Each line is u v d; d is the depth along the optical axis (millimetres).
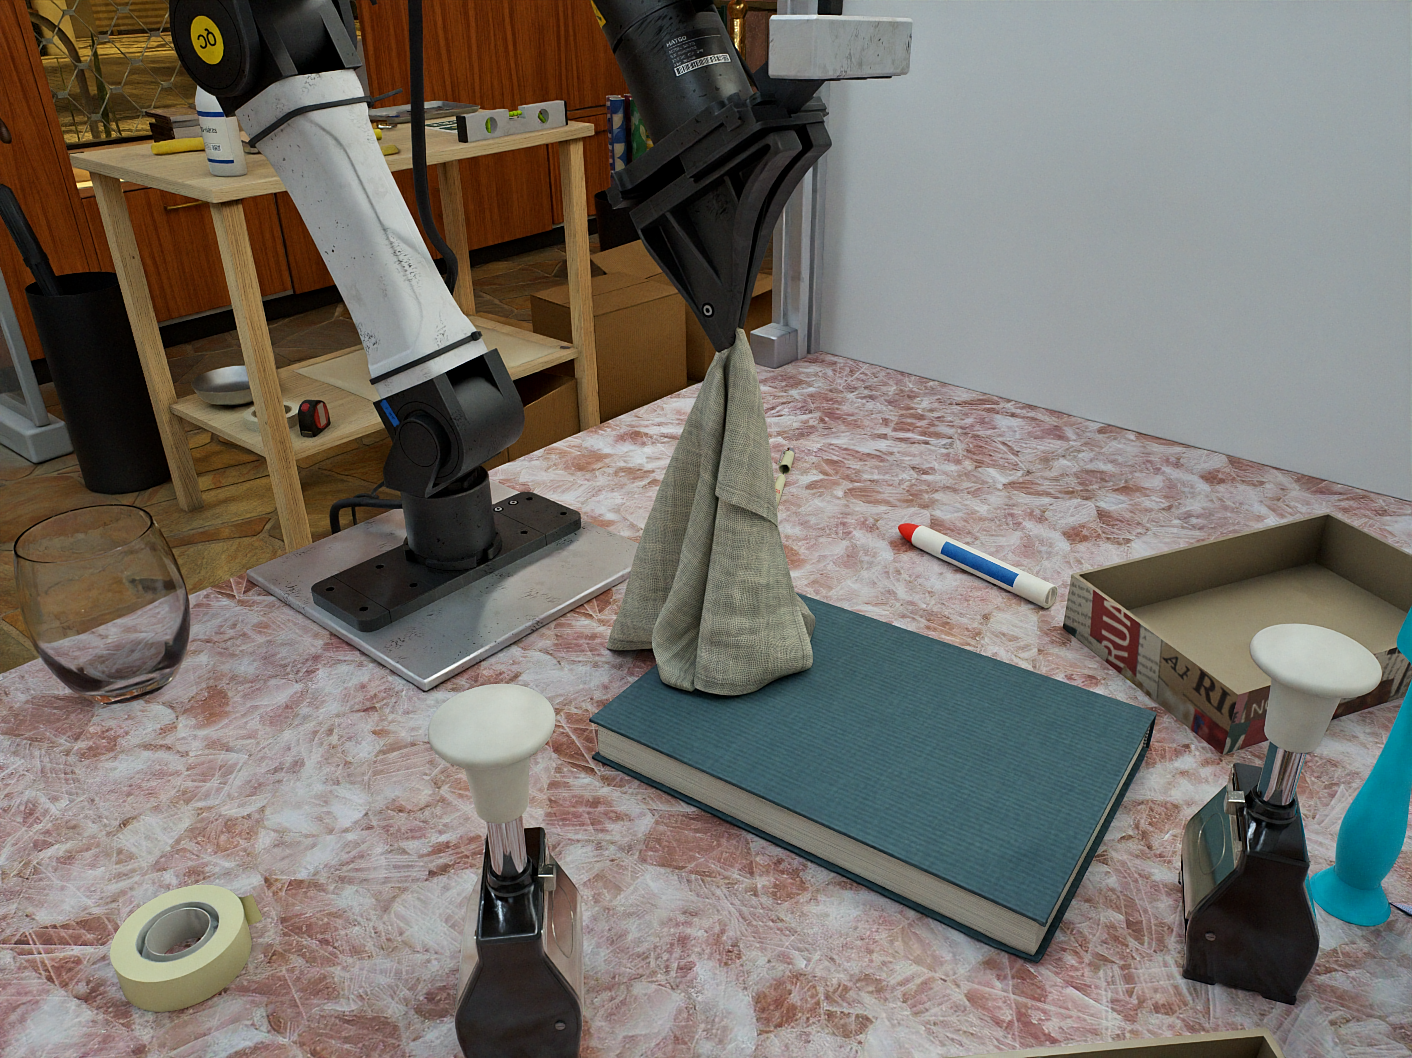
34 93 3049
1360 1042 471
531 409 2651
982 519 888
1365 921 525
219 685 701
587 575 799
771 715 620
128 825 592
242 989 499
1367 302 875
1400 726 489
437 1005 490
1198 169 920
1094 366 1042
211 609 780
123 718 672
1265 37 855
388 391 730
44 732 662
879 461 987
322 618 753
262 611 777
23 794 614
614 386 2974
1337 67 832
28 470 2766
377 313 716
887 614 766
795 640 646
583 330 2720
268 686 699
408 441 729
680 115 544
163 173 2026
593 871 559
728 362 607
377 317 717
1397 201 838
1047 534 865
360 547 839
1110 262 996
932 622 756
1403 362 874
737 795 578
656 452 1009
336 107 689
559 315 2953
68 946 522
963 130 1042
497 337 2837
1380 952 512
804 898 542
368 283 710
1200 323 964
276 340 3639
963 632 745
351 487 2666
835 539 861
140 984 482
